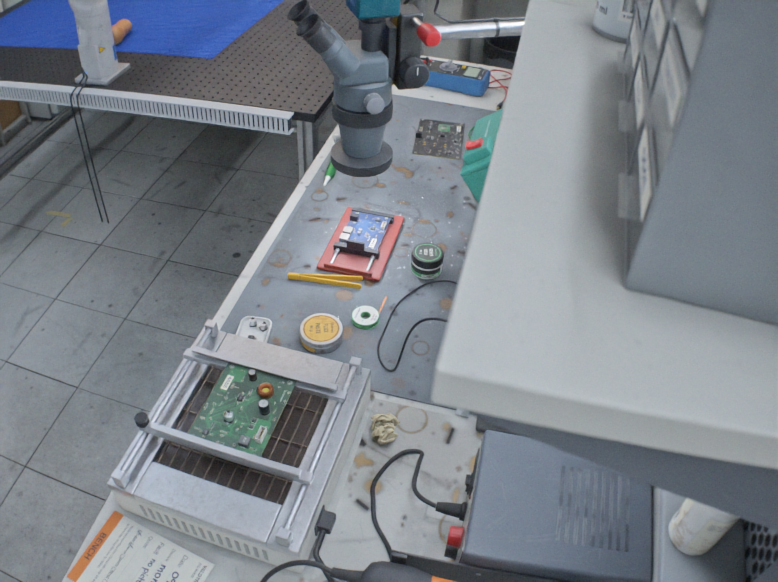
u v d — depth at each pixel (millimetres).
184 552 694
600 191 335
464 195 1218
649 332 260
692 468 262
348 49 856
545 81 432
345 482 776
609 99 418
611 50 486
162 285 2143
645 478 274
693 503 400
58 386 1807
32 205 2468
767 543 389
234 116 1481
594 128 386
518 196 328
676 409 231
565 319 265
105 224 2380
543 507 621
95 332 1974
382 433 809
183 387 787
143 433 715
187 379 797
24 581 1350
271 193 2542
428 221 1156
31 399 1764
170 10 1984
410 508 752
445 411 860
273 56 1689
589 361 248
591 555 580
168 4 2031
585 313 268
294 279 1036
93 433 1695
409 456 807
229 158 2726
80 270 2186
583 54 475
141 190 2547
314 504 678
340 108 938
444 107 1475
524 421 252
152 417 733
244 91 1533
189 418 764
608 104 412
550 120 390
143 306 2067
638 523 604
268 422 724
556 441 272
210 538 683
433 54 2775
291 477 676
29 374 1832
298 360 827
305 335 921
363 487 772
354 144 975
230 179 2613
